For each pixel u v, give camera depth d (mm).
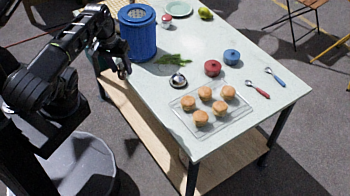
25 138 1086
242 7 3211
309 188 1928
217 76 1477
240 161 1770
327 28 3006
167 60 1532
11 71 1214
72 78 1014
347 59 2718
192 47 1611
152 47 1494
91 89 2427
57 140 1127
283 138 2166
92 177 1675
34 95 704
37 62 737
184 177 1698
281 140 2154
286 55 2736
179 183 1675
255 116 1325
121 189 1898
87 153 1770
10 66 1208
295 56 2730
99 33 967
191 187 1456
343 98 2420
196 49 1601
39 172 1303
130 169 1987
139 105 2023
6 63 1192
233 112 1337
